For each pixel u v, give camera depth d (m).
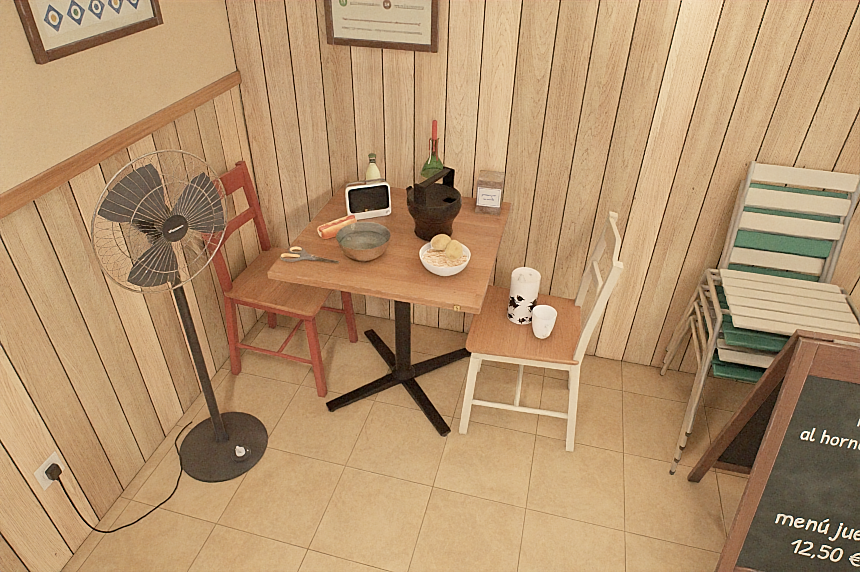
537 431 2.270
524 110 2.080
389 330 2.758
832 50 1.734
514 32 1.940
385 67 2.122
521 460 2.156
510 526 1.936
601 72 1.941
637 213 2.190
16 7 1.345
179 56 1.942
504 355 1.973
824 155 1.906
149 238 1.619
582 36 1.893
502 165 2.221
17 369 1.517
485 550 1.865
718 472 2.122
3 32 1.331
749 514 1.569
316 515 1.958
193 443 2.166
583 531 1.924
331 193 2.496
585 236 2.301
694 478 2.065
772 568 1.617
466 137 2.195
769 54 1.783
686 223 2.163
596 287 1.981
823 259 2.003
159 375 2.116
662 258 2.269
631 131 2.025
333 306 2.871
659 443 2.229
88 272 1.706
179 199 1.624
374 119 2.249
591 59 1.926
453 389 2.449
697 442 2.235
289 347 2.649
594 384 2.485
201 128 2.126
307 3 2.061
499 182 2.098
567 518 1.963
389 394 2.420
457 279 1.831
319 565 1.816
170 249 1.654
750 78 1.835
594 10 1.841
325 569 1.806
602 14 1.842
